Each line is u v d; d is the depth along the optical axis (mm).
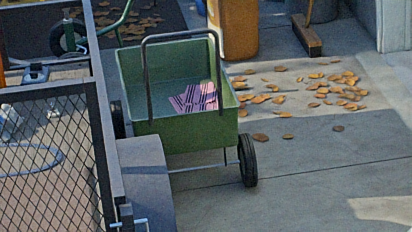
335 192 4777
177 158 5145
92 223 3700
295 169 4983
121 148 4017
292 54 6185
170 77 5290
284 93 5724
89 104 3044
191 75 5307
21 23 6887
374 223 4531
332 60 6061
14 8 4811
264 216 4632
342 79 5829
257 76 5940
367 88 5720
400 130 5269
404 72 5859
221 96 4487
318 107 5550
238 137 4815
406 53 6087
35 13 7036
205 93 5127
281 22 6640
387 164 4975
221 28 6037
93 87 3021
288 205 4701
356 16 6632
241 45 6078
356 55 6119
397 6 5993
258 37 6175
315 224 4551
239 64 6102
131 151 3997
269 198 4764
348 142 5189
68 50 5955
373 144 5156
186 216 4669
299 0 6517
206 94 5115
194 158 5135
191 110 4972
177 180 4955
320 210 4649
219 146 4633
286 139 5254
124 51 5188
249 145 4733
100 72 4105
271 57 6164
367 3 6339
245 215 4648
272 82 5858
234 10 5976
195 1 7063
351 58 6085
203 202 4766
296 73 5945
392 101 5562
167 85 5247
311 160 5051
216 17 6037
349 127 5329
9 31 6773
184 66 5280
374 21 6245
